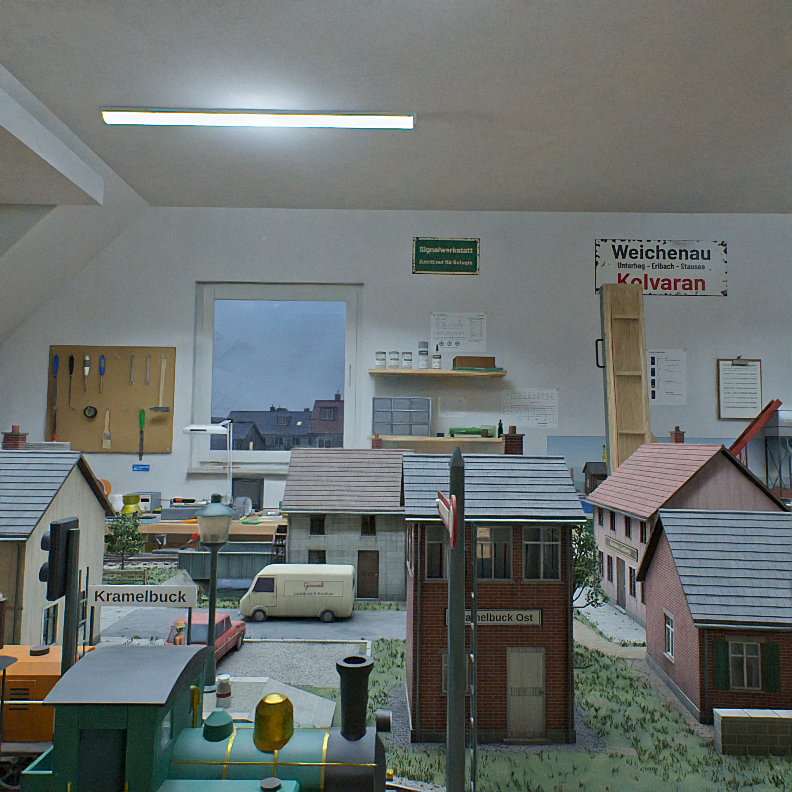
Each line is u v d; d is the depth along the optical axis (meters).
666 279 3.439
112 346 3.405
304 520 1.260
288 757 0.402
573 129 2.557
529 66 2.133
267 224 3.464
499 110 2.416
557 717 0.675
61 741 0.373
